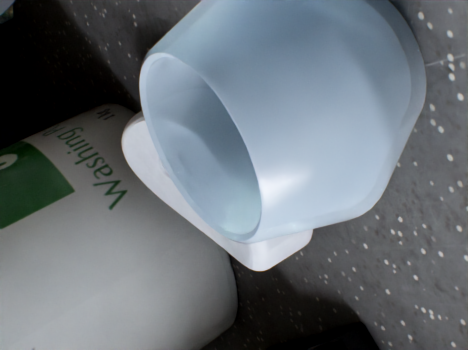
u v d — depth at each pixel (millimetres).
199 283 375
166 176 326
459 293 251
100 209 358
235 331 423
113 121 391
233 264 385
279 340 382
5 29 512
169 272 366
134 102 393
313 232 309
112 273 352
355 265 295
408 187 249
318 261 316
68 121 404
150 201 366
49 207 353
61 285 342
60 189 359
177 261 367
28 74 515
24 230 345
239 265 380
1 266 336
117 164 371
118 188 364
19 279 336
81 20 401
